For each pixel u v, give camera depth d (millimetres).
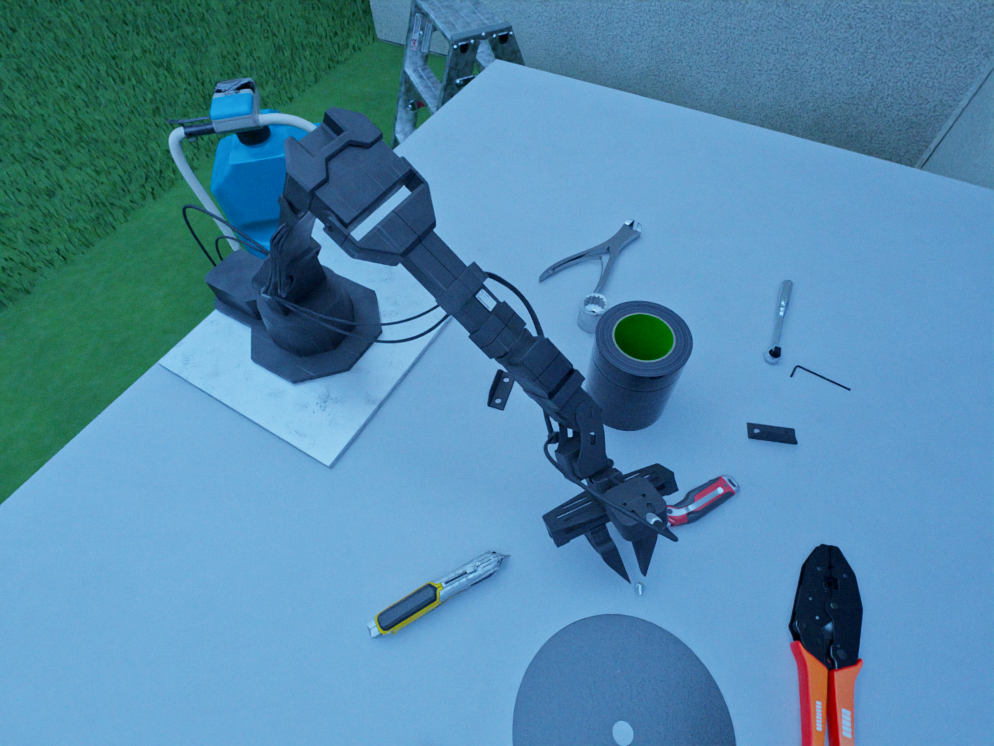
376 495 674
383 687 555
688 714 530
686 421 716
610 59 2599
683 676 548
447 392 756
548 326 815
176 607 607
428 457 701
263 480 691
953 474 659
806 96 2288
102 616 604
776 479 665
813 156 1025
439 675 560
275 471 698
